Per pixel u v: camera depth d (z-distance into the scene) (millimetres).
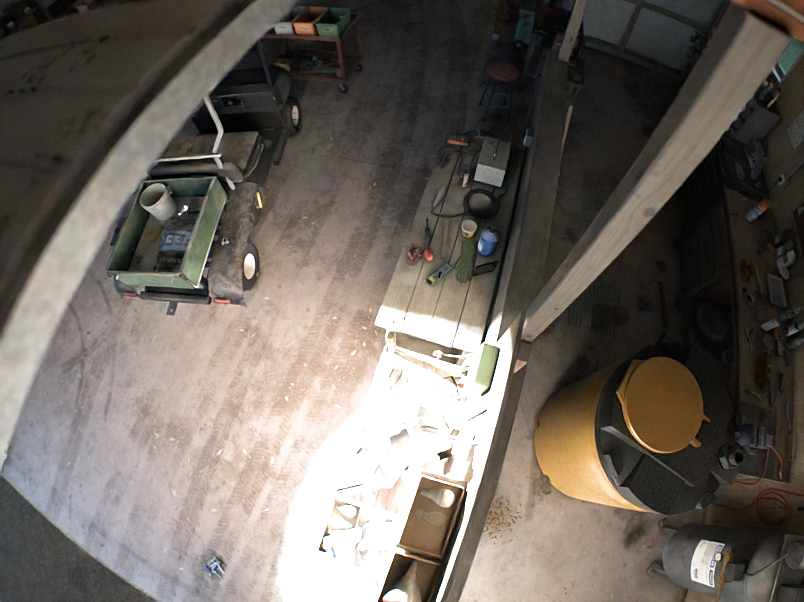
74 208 378
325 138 4019
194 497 2656
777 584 1154
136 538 2503
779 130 2406
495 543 2489
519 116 4095
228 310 3267
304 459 2776
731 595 1377
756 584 1239
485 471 1055
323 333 3161
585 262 1059
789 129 2257
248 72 3503
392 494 1863
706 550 1731
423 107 4171
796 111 2145
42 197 361
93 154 410
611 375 1921
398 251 3433
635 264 3320
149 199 2857
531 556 2432
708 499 1513
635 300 3180
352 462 1933
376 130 4038
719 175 2818
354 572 2441
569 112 2136
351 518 1818
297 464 2762
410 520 1153
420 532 1137
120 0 3966
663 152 630
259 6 559
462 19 5017
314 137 4033
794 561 1115
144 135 450
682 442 1551
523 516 2555
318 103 4267
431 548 1115
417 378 2097
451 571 946
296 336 3157
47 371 3073
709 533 1843
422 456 1392
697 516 2413
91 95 437
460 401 2040
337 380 3007
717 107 491
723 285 2654
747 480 2094
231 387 3002
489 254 2401
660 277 3260
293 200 3698
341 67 3917
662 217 3526
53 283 375
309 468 2749
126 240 2696
